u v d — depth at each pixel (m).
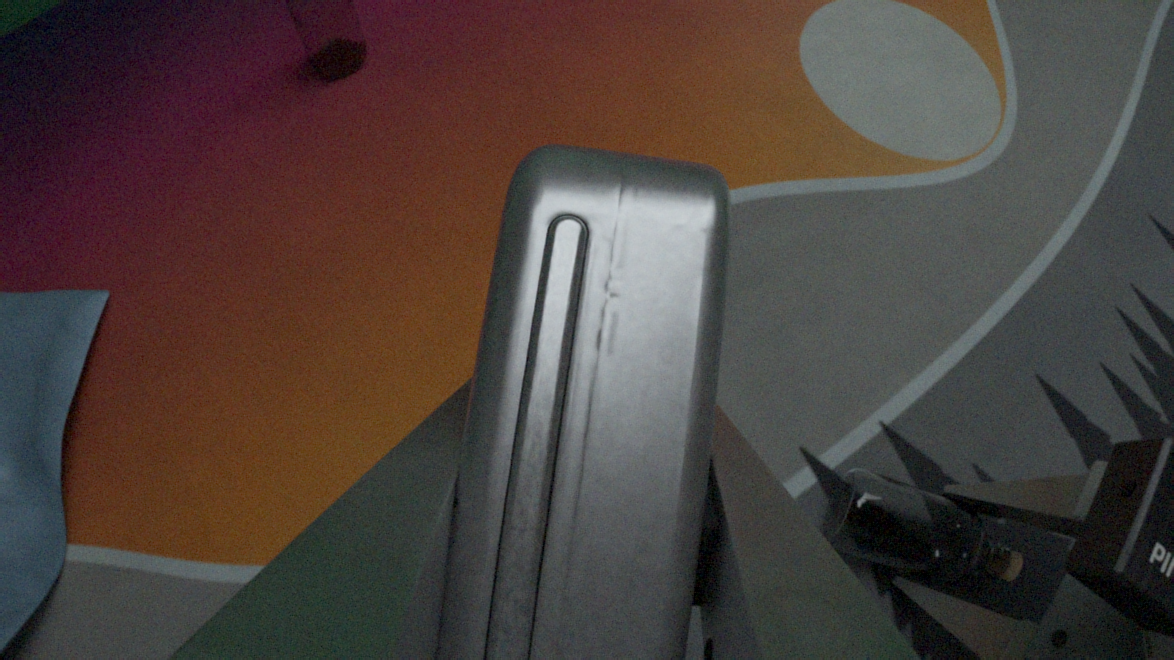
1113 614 0.185
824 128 0.416
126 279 0.366
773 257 0.379
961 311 0.370
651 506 0.084
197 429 0.333
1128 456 0.158
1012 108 0.433
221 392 0.341
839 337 0.362
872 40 0.450
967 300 0.373
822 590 0.072
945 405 0.348
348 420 0.338
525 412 0.086
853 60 0.441
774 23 0.451
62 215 0.384
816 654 0.062
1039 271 0.382
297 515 0.319
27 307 0.344
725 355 0.357
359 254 0.375
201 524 0.314
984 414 0.346
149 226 0.380
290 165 0.397
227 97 0.420
